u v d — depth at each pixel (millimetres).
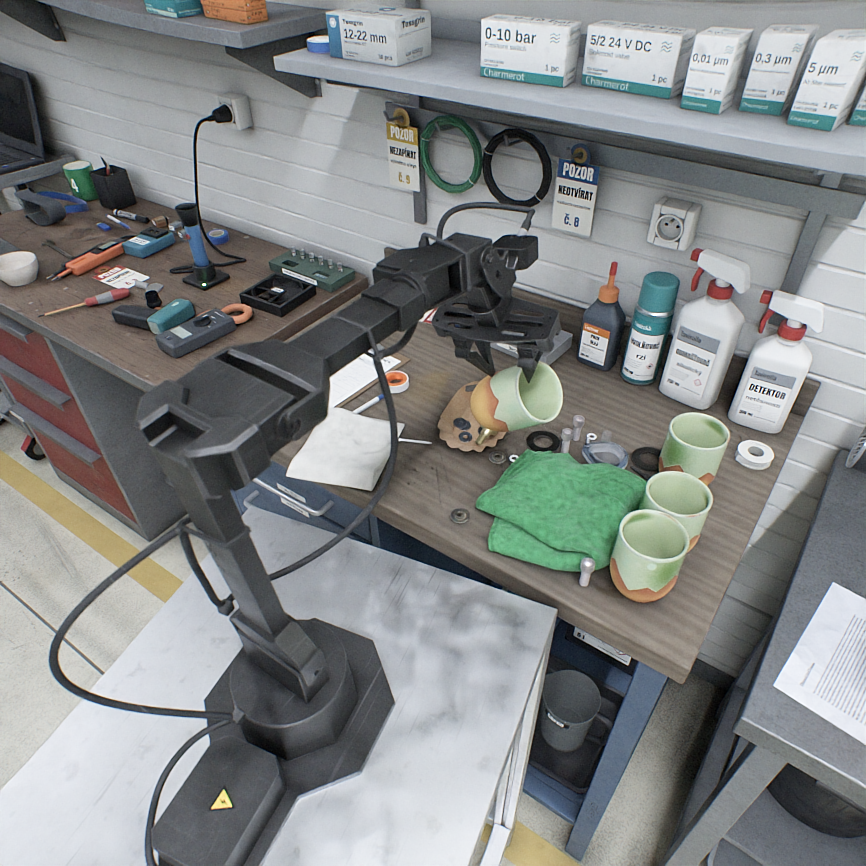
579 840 1340
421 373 1235
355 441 1084
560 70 853
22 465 2356
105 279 1561
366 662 784
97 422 1757
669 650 801
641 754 1577
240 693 681
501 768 700
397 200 1394
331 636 729
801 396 1106
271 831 649
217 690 760
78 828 663
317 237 1607
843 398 1084
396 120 1236
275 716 662
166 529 2121
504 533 913
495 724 735
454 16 1095
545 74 866
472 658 796
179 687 772
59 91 1888
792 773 1217
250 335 1375
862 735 760
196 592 872
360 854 641
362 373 1230
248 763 655
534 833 1452
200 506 479
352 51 987
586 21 983
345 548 924
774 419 1071
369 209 1455
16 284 1537
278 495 1221
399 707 751
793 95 826
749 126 738
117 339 1368
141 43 1574
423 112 1212
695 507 887
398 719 741
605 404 1158
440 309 784
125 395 1796
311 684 661
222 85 1498
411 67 958
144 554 519
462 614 841
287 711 666
